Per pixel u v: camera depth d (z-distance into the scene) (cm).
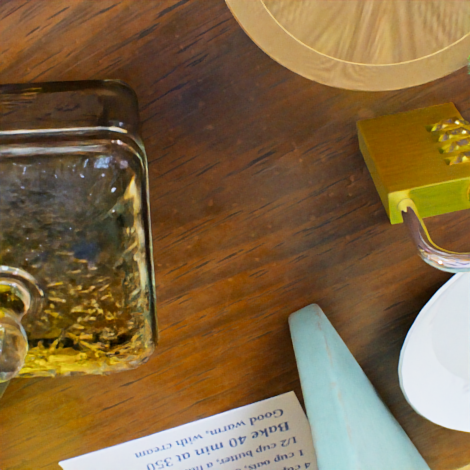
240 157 33.0
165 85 30.9
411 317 38.9
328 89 31.6
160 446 42.4
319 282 37.1
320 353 34.9
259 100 31.6
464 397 40.9
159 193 33.6
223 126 32.1
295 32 23.3
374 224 35.5
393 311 38.5
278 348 39.2
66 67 30.0
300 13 23.0
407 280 37.5
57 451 42.2
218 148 32.6
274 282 36.8
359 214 35.1
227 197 34.0
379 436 36.3
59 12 28.8
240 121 32.0
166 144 32.3
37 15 28.7
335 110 32.1
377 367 40.6
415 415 43.1
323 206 34.7
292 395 41.0
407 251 36.5
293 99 31.7
